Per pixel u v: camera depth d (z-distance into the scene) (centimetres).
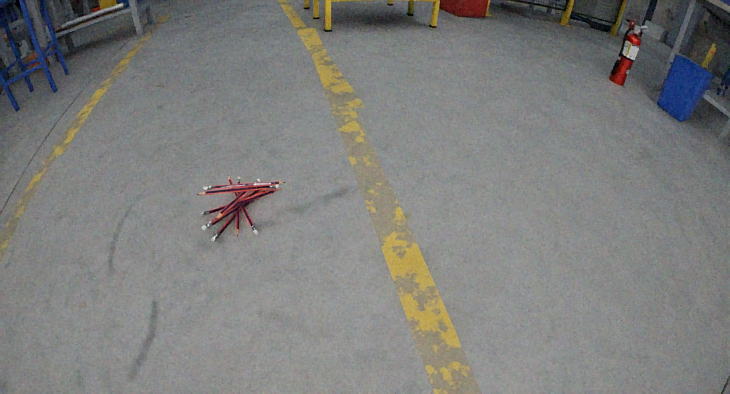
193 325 43.6
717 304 41.2
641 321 42.8
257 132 83.4
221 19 187.1
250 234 58.2
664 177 77.4
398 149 79.5
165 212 60.8
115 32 199.4
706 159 90.6
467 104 99.9
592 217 63.7
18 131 87.6
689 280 47.8
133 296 45.6
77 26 149.8
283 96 99.0
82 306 41.9
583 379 36.9
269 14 190.2
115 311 42.7
